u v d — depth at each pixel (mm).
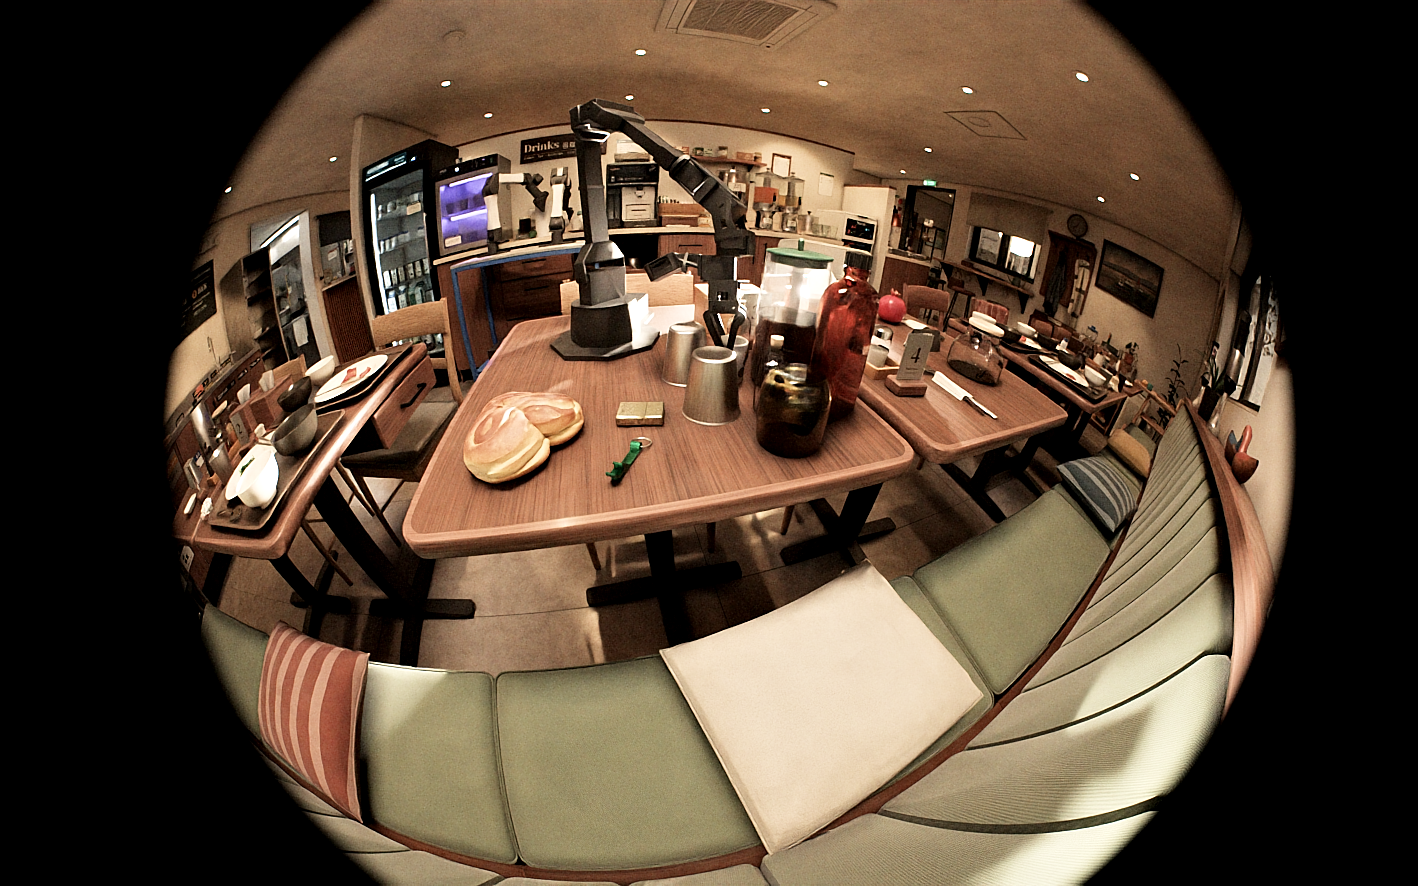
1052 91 514
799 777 241
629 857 185
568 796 242
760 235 2111
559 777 261
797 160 2302
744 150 2158
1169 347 1289
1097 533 627
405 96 666
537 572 977
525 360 554
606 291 568
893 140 2505
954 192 3540
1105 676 147
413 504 263
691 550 1124
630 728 341
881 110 1811
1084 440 1997
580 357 551
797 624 400
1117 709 88
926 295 1474
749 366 567
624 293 610
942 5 356
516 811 200
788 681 329
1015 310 3187
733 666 350
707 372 388
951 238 3815
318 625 497
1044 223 2342
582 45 958
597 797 250
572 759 287
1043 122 856
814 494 354
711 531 1055
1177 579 133
